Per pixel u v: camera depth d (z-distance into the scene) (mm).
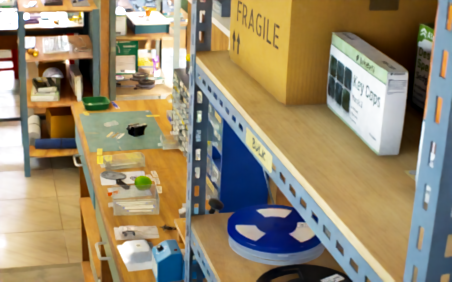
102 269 2875
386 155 1039
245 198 2517
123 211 2501
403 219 865
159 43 5190
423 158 673
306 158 1018
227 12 2251
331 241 885
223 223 1580
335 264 1444
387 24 1213
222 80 1322
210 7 1473
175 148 3016
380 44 1221
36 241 3964
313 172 977
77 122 3238
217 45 3054
